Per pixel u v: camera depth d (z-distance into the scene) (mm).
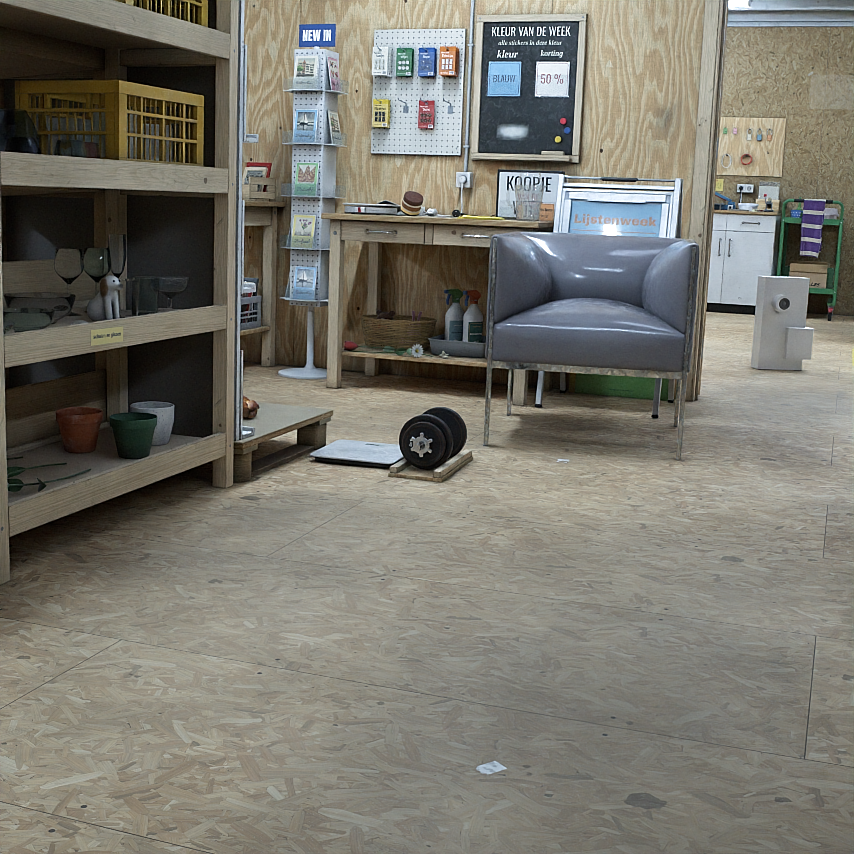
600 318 4044
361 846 1540
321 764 1762
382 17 5506
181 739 1825
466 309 5594
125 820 1579
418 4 5440
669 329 3984
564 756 1818
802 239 9644
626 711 1990
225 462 3396
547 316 4076
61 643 2192
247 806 1631
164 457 3079
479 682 2090
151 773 1712
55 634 2235
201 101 3168
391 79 5515
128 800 1632
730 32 10361
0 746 1774
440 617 2413
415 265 5643
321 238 5471
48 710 1906
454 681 2091
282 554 2799
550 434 4407
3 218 3554
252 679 2065
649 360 3989
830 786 1747
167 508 3167
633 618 2449
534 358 4063
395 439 4205
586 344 4019
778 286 6428
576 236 4583
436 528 3074
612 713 1980
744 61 10361
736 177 10538
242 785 1689
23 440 3160
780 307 6391
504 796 1687
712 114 5087
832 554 2967
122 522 3016
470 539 2985
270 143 5790
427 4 5427
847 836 1604
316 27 5391
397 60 5443
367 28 5538
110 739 1814
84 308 3293
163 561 2709
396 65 5448
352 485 3503
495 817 1627
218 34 3129
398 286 5687
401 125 5534
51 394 3256
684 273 3928
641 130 5201
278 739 1839
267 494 3359
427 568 2734
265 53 5725
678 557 2894
